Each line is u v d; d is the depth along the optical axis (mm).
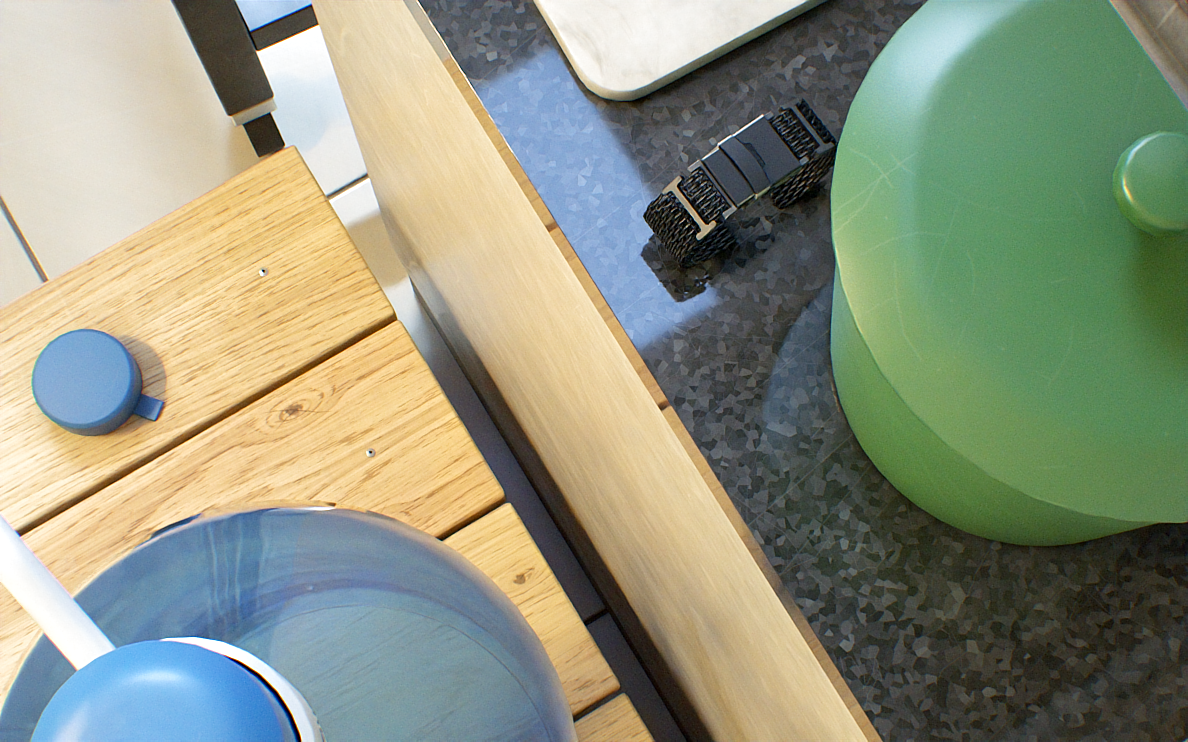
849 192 572
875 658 696
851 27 751
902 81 578
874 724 691
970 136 569
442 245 1169
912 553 705
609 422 903
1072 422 551
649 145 739
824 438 714
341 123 1652
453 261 1161
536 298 903
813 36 750
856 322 565
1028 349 555
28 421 1286
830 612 700
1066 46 575
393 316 1310
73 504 1287
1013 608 700
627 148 739
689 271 728
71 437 1284
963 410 556
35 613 709
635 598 1257
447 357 1607
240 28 1429
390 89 985
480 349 1312
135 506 1274
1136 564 704
